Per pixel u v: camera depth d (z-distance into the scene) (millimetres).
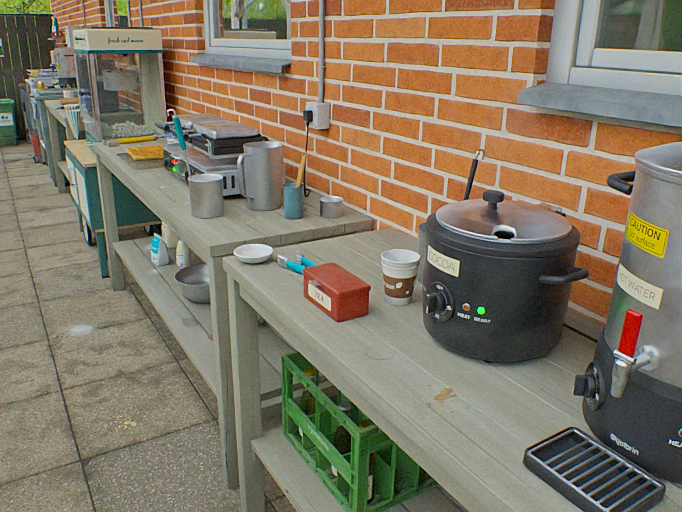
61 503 1798
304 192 2039
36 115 5928
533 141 1259
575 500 700
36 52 7918
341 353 1049
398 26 1581
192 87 3184
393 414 903
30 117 7788
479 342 989
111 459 2001
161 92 3347
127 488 1872
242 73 2550
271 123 2387
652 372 721
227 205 1956
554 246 932
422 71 1529
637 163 729
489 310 960
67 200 5161
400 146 1667
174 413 2263
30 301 3179
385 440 1354
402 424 886
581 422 866
